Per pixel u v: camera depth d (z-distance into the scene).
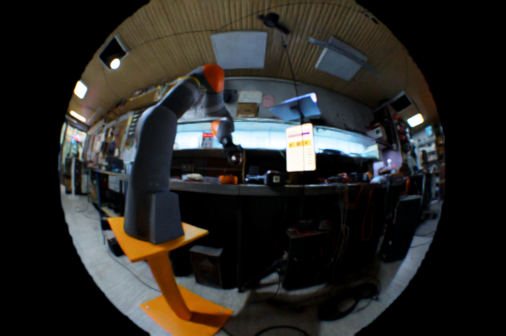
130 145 1.439
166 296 0.234
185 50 0.930
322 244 0.601
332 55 0.868
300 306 0.372
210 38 0.837
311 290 0.540
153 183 0.300
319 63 1.076
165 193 0.295
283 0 0.304
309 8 0.328
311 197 1.404
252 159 1.449
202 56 1.110
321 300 0.398
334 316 0.188
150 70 1.038
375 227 0.648
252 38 0.860
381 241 0.789
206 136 1.106
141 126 0.269
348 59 0.811
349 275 0.546
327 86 1.539
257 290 0.626
